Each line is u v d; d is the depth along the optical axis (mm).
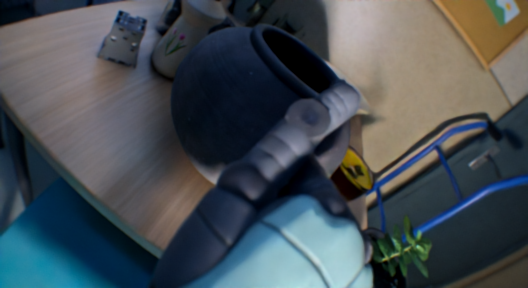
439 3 655
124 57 310
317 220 71
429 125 892
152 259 442
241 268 63
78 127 224
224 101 192
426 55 769
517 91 718
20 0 890
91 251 371
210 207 76
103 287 347
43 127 195
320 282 66
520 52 648
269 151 88
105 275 362
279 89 201
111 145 242
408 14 718
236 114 192
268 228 71
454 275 1307
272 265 64
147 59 360
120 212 208
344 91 102
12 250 267
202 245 68
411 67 805
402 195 1067
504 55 676
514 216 985
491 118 803
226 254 68
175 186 267
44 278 284
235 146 199
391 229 1209
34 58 220
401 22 738
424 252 242
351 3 749
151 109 309
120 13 291
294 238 68
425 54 768
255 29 223
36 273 278
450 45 726
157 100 325
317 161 105
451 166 938
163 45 335
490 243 1111
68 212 380
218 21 320
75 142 213
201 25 317
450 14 662
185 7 296
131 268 403
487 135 825
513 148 828
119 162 237
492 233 1073
